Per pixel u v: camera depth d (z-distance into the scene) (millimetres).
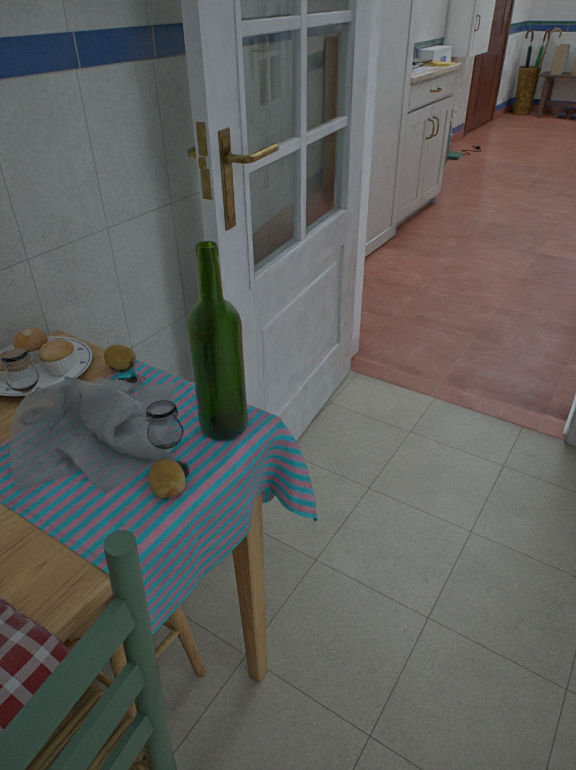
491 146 5582
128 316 1352
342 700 1280
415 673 1327
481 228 3724
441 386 2271
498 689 1294
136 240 1301
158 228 1347
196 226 1457
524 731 1221
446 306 2833
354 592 1507
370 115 1932
